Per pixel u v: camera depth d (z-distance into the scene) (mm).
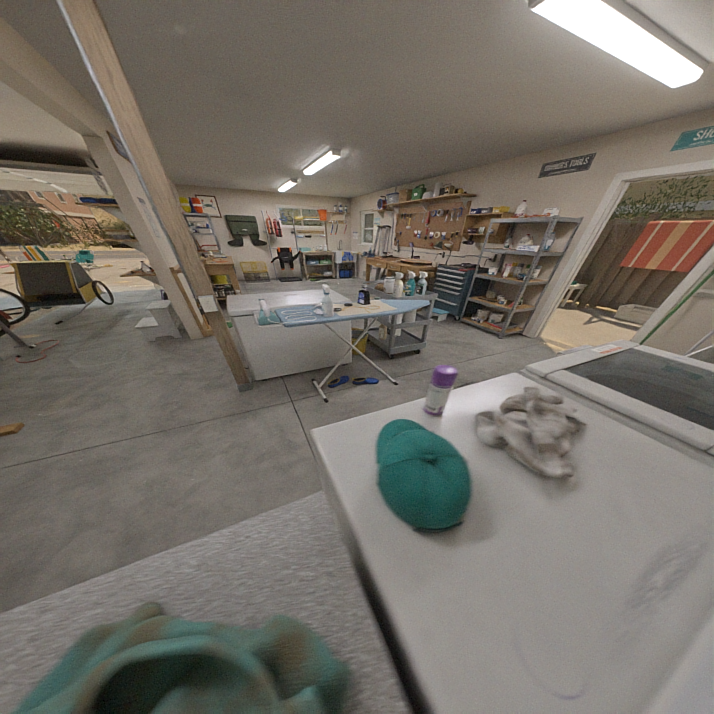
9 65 1025
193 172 3938
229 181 4599
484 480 489
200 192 5200
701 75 1292
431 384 609
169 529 1085
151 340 2884
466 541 391
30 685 263
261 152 2858
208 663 246
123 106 972
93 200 2041
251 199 5611
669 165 1904
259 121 2050
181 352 2644
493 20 1040
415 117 1918
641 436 608
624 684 269
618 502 454
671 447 597
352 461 524
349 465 515
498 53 1227
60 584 911
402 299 2112
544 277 2905
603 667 279
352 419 642
